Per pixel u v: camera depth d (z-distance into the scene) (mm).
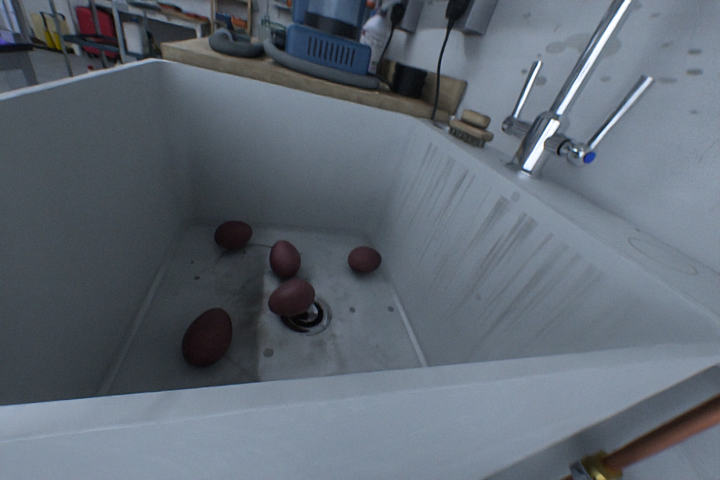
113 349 351
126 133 366
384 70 1061
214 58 499
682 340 193
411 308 517
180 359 374
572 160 331
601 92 366
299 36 576
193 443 83
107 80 322
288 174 609
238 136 546
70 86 265
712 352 151
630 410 314
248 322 444
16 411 66
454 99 636
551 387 125
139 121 399
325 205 670
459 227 424
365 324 496
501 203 357
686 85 291
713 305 197
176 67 468
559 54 425
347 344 454
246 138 551
